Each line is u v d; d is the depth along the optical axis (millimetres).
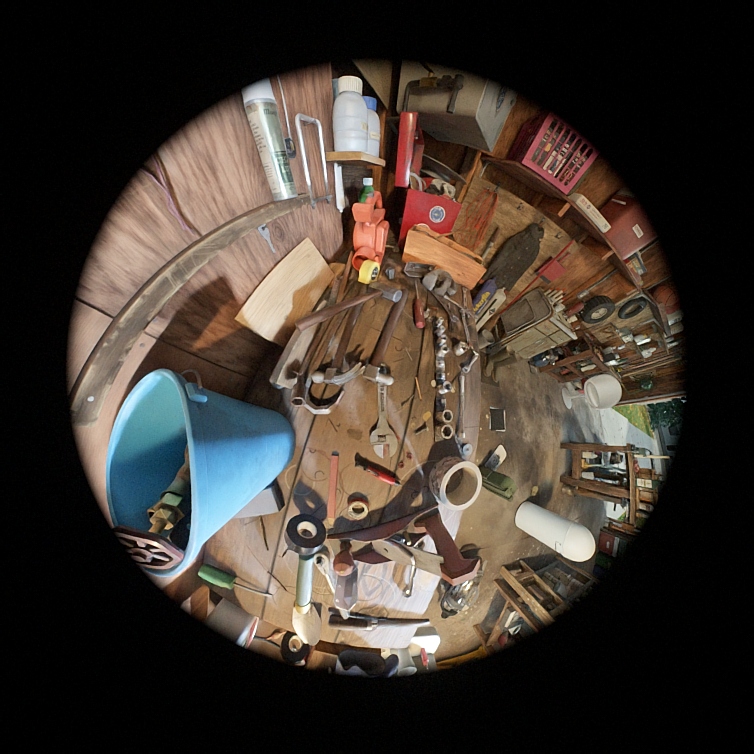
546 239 544
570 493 719
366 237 328
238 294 169
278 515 164
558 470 955
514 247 699
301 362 270
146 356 62
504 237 717
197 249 69
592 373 960
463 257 362
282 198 129
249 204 107
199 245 69
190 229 61
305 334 256
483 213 612
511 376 1420
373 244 353
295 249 234
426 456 237
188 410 55
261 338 257
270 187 110
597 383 958
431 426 260
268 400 248
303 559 114
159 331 72
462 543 707
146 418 58
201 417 66
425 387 290
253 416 140
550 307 752
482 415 1205
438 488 181
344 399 266
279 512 167
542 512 599
